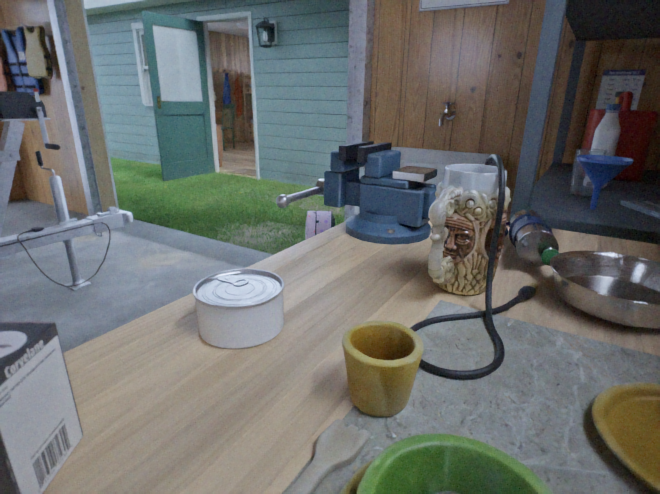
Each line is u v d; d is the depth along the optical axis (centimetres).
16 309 226.8
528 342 40.4
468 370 34.9
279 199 66.6
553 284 53.3
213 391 33.0
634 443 27.9
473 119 196.9
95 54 686.5
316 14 466.4
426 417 30.7
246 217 395.1
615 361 37.7
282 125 533.8
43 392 24.3
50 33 346.8
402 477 22.3
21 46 363.6
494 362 36.1
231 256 306.3
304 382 34.3
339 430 28.7
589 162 92.6
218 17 535.3
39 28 339.1
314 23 470.7
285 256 60.9
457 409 31.5
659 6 96.8
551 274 56.3
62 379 26.1
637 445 27.8
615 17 110.5
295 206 440.0
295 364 36.5
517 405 32.0
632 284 50.8
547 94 85.0
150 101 659.4
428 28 195.6
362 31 203.7
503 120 190.4
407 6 197.6
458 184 45.7
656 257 63.2
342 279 53.6
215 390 33.2
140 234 350.1
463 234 46.3
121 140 716.9
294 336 40.8
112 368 35.6
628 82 163.3
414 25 198.5
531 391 33.6
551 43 82.2
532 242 55.0
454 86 197.1
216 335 38.1
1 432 21.1
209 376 34.8
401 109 213.5
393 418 30.5
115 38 650.2
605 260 52.6
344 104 480.4
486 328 42.7
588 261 53.0
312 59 485.0
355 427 29.1
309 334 41.2
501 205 43.9
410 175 65.0
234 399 32.2
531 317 45.1
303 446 28.1
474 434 29.2
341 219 398.1
